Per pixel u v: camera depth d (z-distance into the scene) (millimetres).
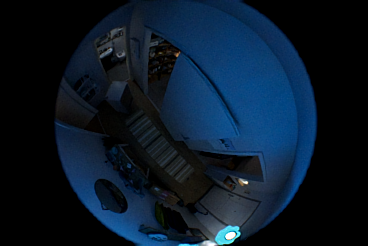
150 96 2399
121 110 1796
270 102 343
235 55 347
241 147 817
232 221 633
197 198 2118
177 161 2253
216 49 401
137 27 541
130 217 318
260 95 385
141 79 1771
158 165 2037
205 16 215
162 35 524
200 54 510
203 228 748
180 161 2284
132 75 2049
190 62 566
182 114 1110
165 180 1981
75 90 444
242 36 213
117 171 1017
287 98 209
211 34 328
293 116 198
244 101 515
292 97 167
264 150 554
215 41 357
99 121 1588
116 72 2050
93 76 826
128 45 1010
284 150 329
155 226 403
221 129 674
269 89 306
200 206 1765
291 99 180
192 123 1024
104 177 576
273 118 369
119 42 1368
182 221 756
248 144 707
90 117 1351
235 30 207
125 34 666
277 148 405
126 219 236
